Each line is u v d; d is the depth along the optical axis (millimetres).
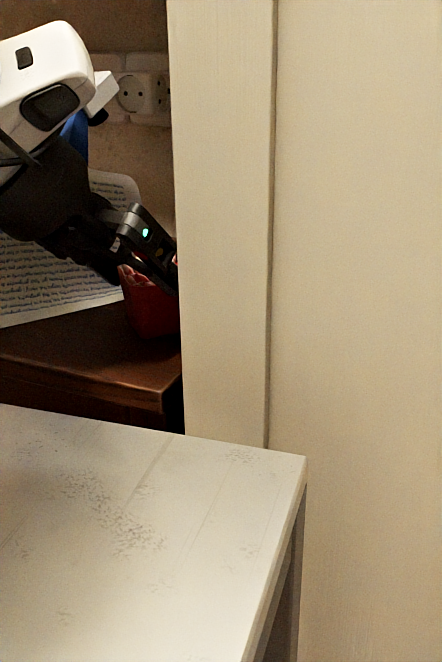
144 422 505
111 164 825
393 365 373
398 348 367
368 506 420
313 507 439
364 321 369
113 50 761
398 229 340
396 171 329
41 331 556
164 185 805
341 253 359
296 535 323
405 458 394
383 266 352
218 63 337
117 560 269
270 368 409
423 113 313
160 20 723
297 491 309
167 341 536
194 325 410
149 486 312
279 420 422
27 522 290
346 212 348
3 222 412
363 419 395
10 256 582
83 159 434
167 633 236
